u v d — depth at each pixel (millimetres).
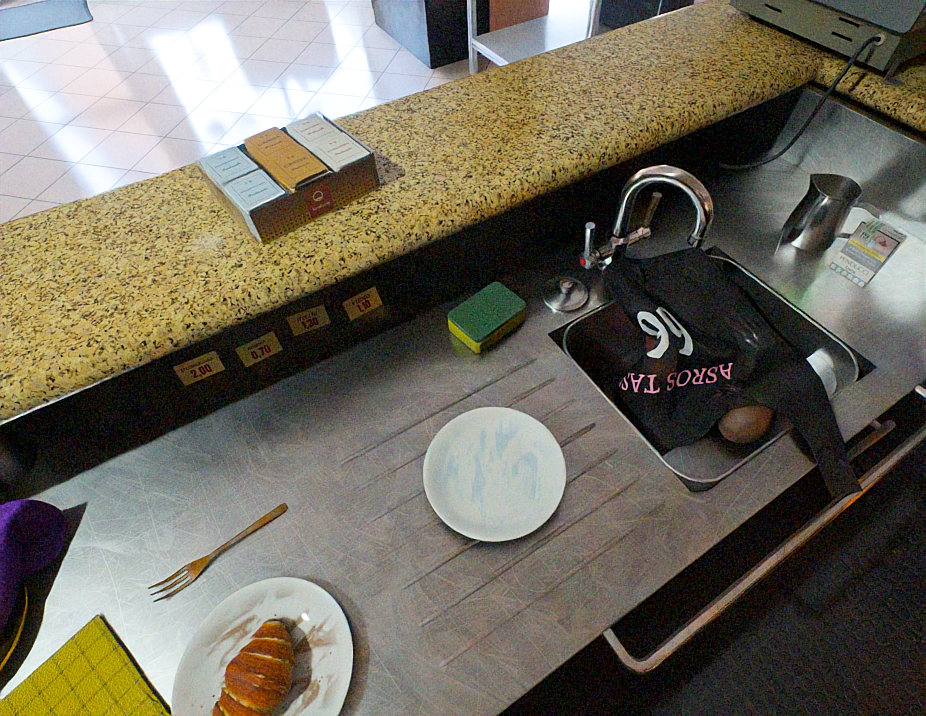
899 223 828
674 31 905
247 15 3655
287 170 578
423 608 507
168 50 3342
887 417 1522
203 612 507
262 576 527
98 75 3151
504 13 3093
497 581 520
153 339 520
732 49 861
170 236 600
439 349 697
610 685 1136
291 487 583
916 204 796
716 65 829
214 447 614
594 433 618
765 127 948
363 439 618
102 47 3380
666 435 660
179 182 662
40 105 2946
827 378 707
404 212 620
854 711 1101
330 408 644
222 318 543
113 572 531
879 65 770
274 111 2875
